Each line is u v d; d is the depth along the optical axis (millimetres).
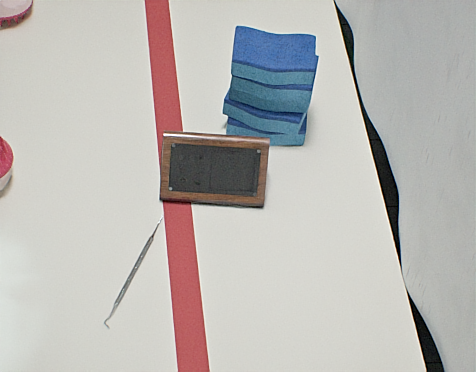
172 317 1371
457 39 1275
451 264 1317
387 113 1574
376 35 1582
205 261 1432
